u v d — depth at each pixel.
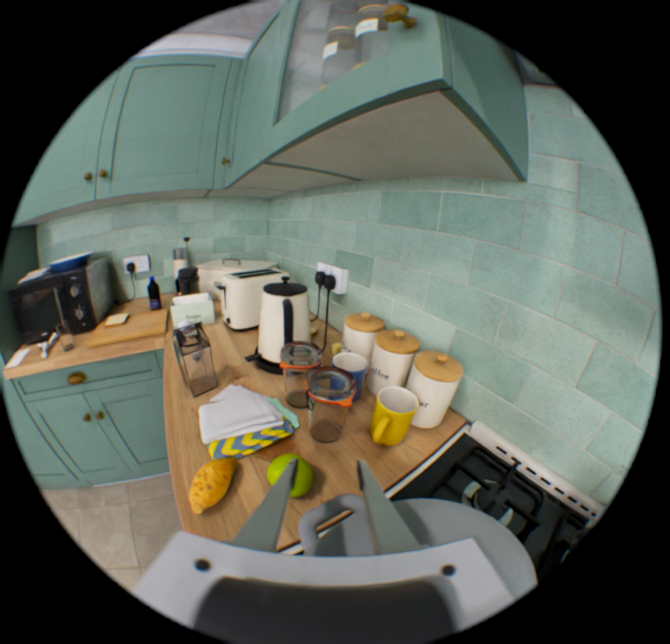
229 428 0.397
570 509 0.212
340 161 0.462
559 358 0.302
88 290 0.629
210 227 1.181
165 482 0.968
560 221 0.259
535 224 0.302
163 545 0.632
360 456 0.403
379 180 0.595
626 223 0.145
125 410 0.743
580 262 0.245
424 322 0.571
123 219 0.873
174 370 0.573
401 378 0.536
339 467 0.378
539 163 0.254
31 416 0.424
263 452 0.390
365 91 0.187
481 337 0.445
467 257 0.442
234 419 0.425
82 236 0.754
